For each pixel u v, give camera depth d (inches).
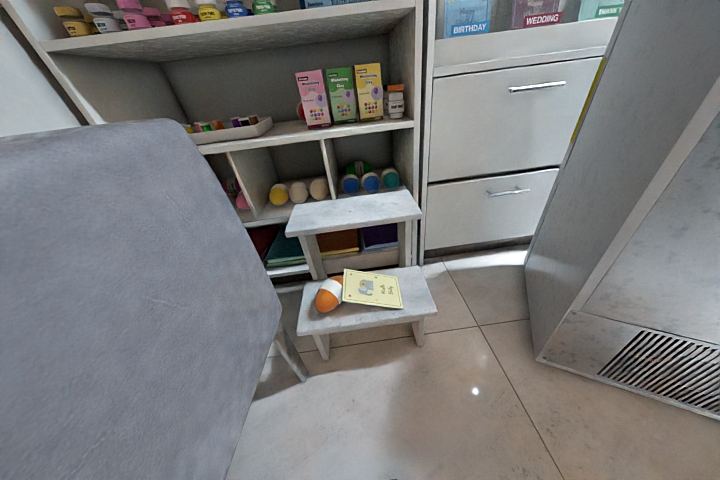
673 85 13.05
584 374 23.62
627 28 19.10
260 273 17.62
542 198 34.83
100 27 20.91
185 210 11.27
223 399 12.60
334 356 29.09
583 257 19.38
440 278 38.00
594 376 23.23
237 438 13.62
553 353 23.88
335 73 26.29
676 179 12.93
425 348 28.71
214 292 12.57
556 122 28.55
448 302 33.96
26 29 19.26
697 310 16.12
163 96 32.65
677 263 15.09
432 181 32.36
